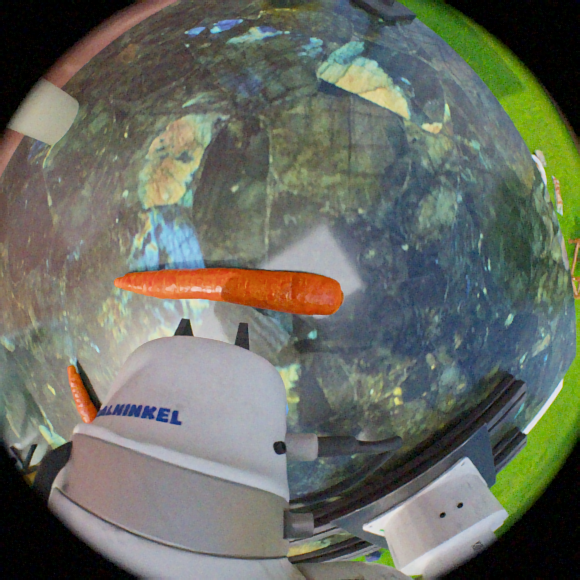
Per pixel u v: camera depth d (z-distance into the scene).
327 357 0.185
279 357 0.184
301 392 0.188
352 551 0.196
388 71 0.157
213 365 0.081
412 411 0.194
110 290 0.176
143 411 0.061
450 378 0.191
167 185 0.167
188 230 0.172
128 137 0.160
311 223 0.173
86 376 0.185
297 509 0.208
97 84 0.148
